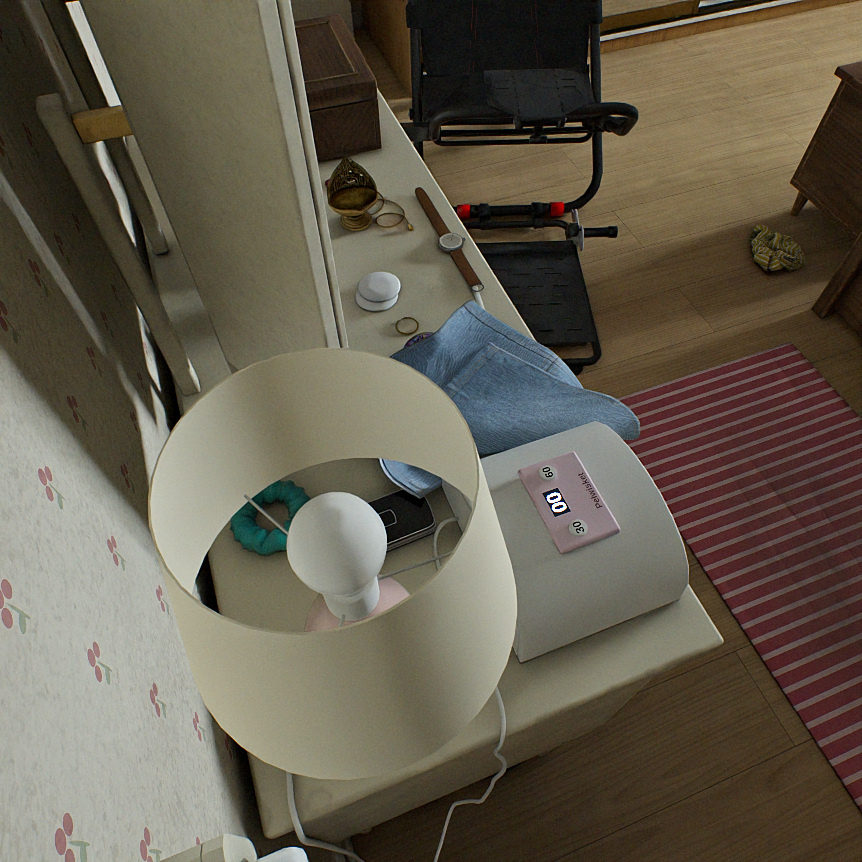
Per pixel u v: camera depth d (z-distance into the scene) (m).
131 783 0.341
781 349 1.797
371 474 0.720
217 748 0.527
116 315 0.661
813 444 1.625
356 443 0.498
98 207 0.550
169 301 0.850
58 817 0.262
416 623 0.301
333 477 0.718
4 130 0.481
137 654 0.411
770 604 1.394
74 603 0.341
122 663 0.381
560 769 1.226
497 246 1.974
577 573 0.576
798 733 1.258
